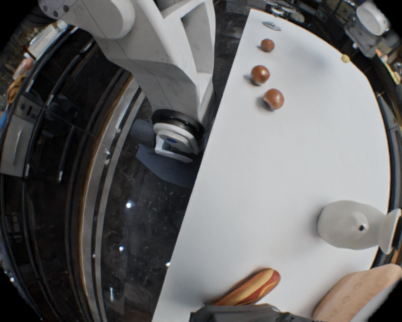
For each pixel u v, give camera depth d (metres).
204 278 0.156
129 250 0.815
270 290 0.123
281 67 0.233
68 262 0.572
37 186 0.402
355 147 0.194
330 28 0.460
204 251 0.166
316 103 0.214
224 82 1.089
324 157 0.191
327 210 0.150
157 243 0.834
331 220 0.129
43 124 0.405
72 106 0.606
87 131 0.827
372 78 0.248
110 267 0.767
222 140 0.198
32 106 0.283
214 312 0.085
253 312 0.081
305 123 0.204
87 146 0.867
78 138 0.749
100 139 1.002
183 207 0.889
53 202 0.544
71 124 0.659
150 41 0.082
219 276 0.157
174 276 0.157
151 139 0.629
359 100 0.227
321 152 0.193
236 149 0.195
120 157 0.965
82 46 0.443
